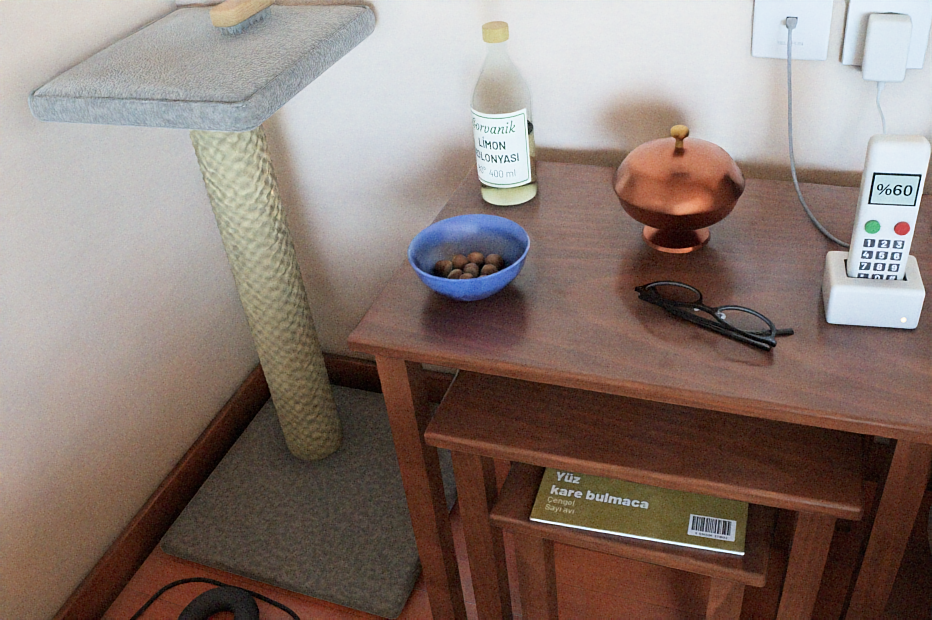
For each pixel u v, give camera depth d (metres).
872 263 0.729
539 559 0.898
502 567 0.982
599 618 1.125
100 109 0.909
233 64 0.920
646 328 0.781
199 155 1.075
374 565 1.198
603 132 1.094
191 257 1.320
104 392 1.178
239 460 1.394
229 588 1.188
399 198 1.273
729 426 0.794
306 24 1.011
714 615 0.847
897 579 1.115
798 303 0.786
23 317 1.030
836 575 1.133
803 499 0.717
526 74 1.084
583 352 0.764
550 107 1.100
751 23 0.948
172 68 0.933
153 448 1.290
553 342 0.779
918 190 0.678
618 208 0.955
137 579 1.254
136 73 0.928
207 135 1.043
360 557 1.212
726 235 0.889
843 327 0.752
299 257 1.420
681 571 1.170
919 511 1.199
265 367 1.279
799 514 0.751
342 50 0.999
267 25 1.021
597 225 0.931
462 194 1.018
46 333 1.067
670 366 0.736
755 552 0.784
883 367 0.705
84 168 1.092
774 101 0.991
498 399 0.859
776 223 0.898
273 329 1.220
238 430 1.474
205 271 1.357
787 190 0.949
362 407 1.467
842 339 0.739
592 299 0.825
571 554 1.214
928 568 1.122
